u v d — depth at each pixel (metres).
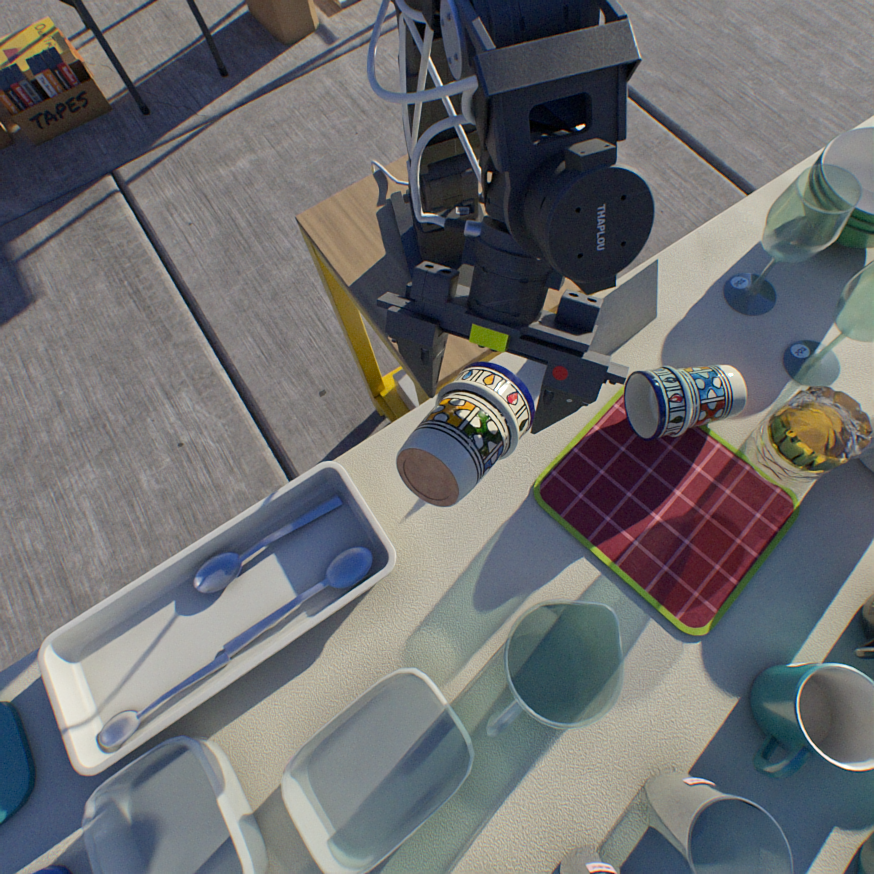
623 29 0.285
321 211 0.874
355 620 0.637
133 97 2.004
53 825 0.579
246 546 0.674
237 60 2.152
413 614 0.636
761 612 0.613
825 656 0.593
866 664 0.588
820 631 0.602
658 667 0.599
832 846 0.531
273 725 0.602
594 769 0.568
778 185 0.835
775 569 0.629
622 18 0.286
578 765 0.570
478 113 0.311
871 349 0.724
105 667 0.632
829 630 0.602
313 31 2.187
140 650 0.636
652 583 0.629
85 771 0.561
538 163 0.320
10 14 2.356
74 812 0.583
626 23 0.285
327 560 0.661
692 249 0.801
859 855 0.528
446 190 0.672
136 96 2.000
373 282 0.817
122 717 0.608
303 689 0.613
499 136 0.306
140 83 2.137
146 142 2.012
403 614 0.637
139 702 0.615
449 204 0.698
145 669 0.628
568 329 0.417
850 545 0.634
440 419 0.451
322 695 0.610
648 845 0.541
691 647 0.605
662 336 0.751
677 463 0.680
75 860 0.567
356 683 0.612
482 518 0.673
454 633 0.625
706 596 0.620
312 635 0.634
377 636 0.629
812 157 0.851
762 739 0.568
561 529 0.662
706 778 0.559
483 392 0.469
